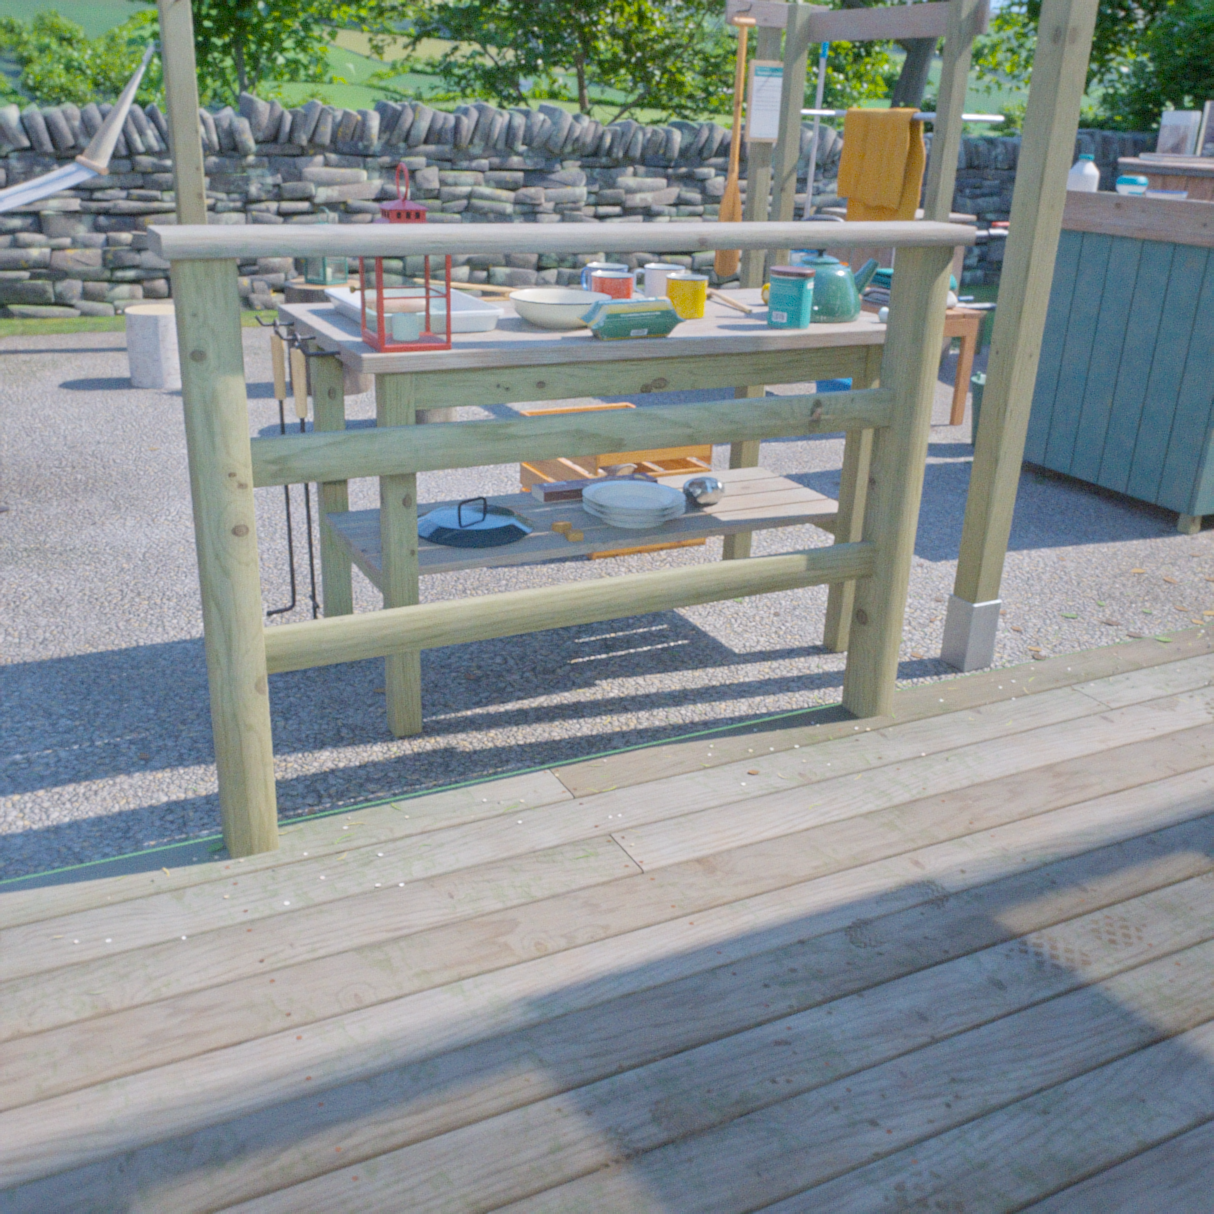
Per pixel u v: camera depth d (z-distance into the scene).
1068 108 2.354
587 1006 1.698
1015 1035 1.671
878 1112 1.532
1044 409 4.203
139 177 6.663
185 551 3.320
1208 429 3.661
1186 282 3.654
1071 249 4.008
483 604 2.061
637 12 11.520
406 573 2.275
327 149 7.074
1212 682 2.769
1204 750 2.463
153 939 1.794
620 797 2.212
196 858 1.981
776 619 3.024
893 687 2.543
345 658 1.980
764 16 5.509
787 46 5.152
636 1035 1.644
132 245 6.701
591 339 2.281
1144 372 3.828
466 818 2.128
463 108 7.433
